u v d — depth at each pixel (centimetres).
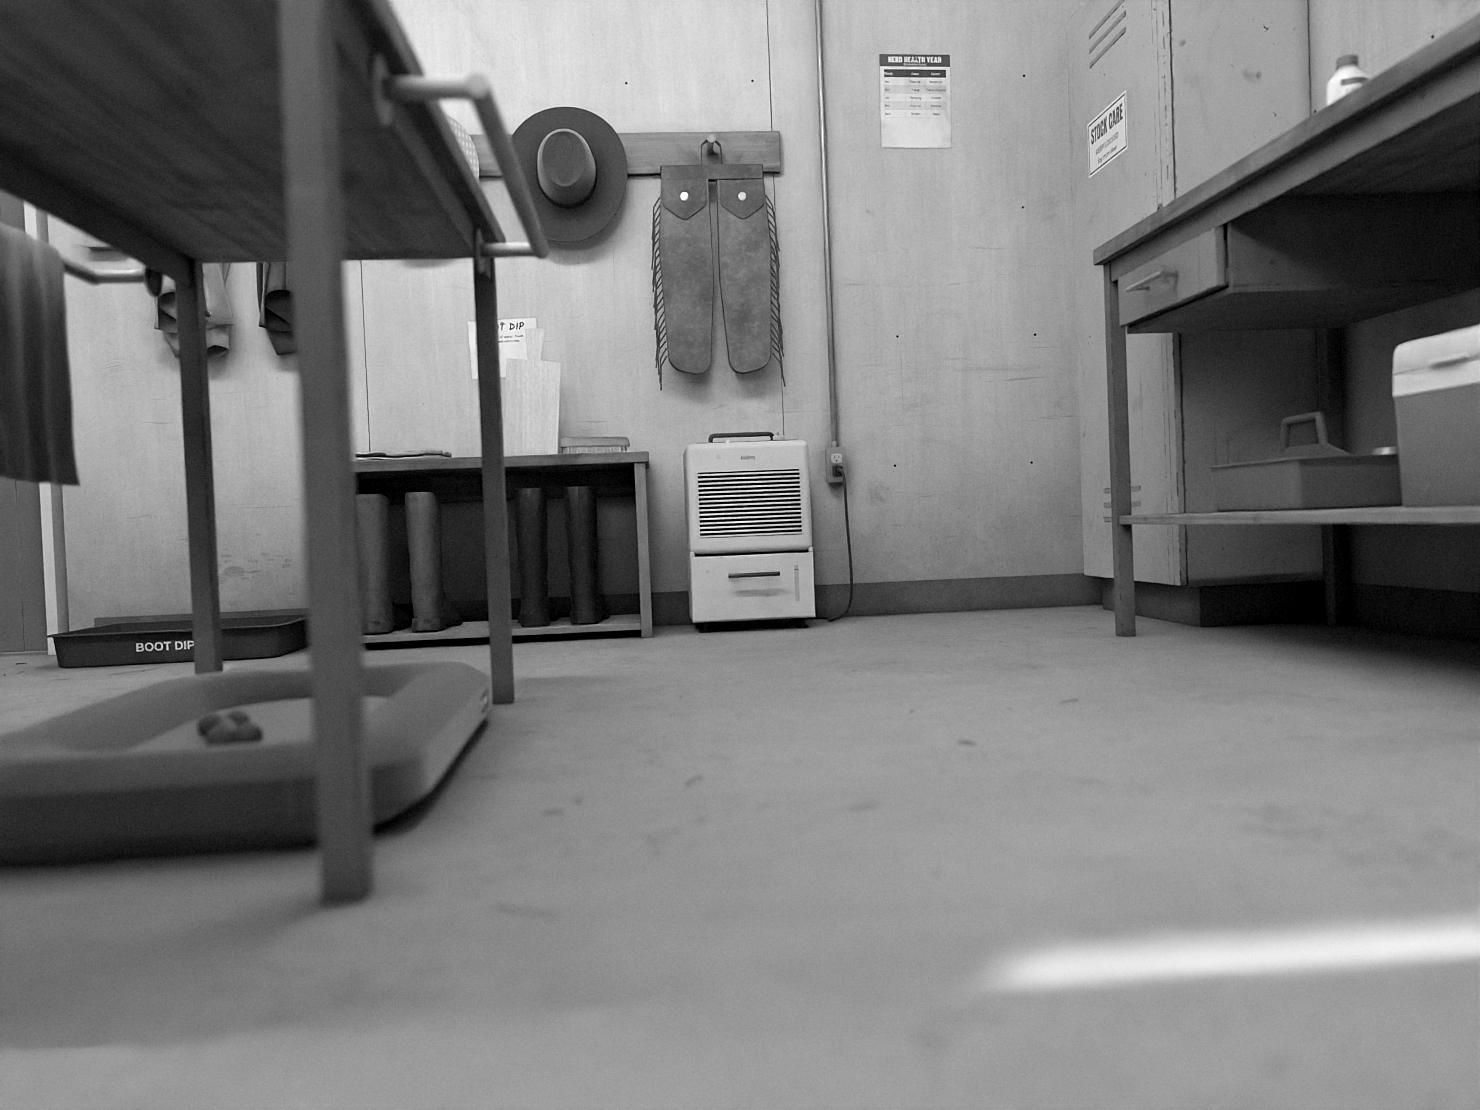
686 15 344.3
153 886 102.7
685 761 146.8
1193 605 284.6
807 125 347.8
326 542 94.9
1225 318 244.3
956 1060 63.9
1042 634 279.3
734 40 345.6
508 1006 73.5
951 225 352.0
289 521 337.0
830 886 94.8
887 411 351.2
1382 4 253.5
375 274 337.9
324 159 94.4
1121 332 265.9
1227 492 246.5
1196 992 71.6
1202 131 278.6
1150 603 308.8
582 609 311.5
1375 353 260.3
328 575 94.9
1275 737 147.4
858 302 350.0
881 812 117.7
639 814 120.9
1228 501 246.6
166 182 154.9
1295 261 215.0
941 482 353.0
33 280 165.9
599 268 343.3
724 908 90.4
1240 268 214.2
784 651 265.1
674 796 128.2
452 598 341.2
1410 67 158.2
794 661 245.6
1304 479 219.2
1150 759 137.4
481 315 200.2
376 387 338.5
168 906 96.8
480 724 181.5
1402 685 183.8
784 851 105.3
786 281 348.0
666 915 89.3
